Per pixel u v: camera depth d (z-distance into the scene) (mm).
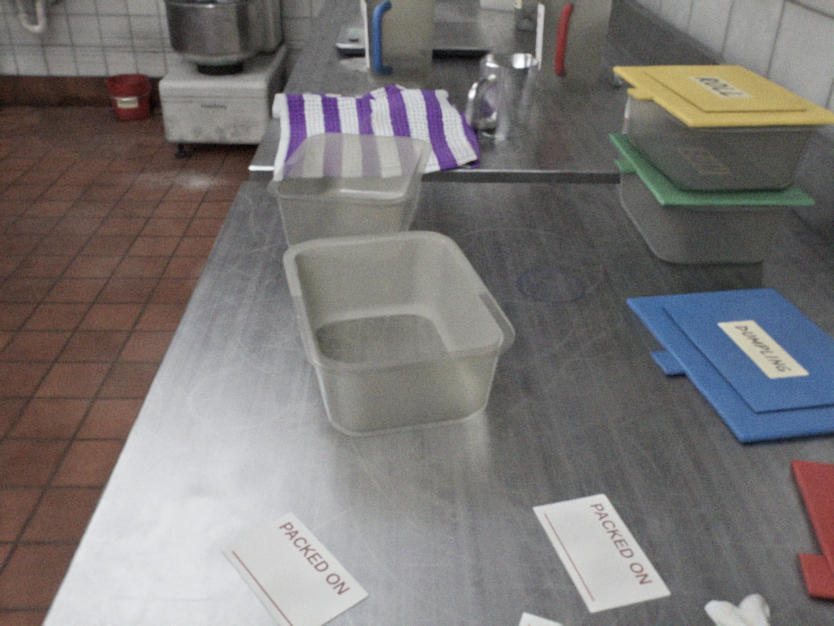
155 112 4088
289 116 1061
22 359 2131
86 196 3111
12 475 1743
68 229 2845
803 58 885
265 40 3713
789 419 528
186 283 2514
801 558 426
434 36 1491
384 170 934
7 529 1606
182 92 3331
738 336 612
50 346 2188
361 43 1427
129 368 2104
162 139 3721
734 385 556
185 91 3329
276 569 417
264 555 425
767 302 660
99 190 3167
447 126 1014
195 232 2843
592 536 441
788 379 563
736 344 602
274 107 1076
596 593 407
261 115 3387
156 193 3150
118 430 1882
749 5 1021
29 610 1439
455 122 1018
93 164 3418
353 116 1063
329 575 414
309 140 1015
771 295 675
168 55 4051
